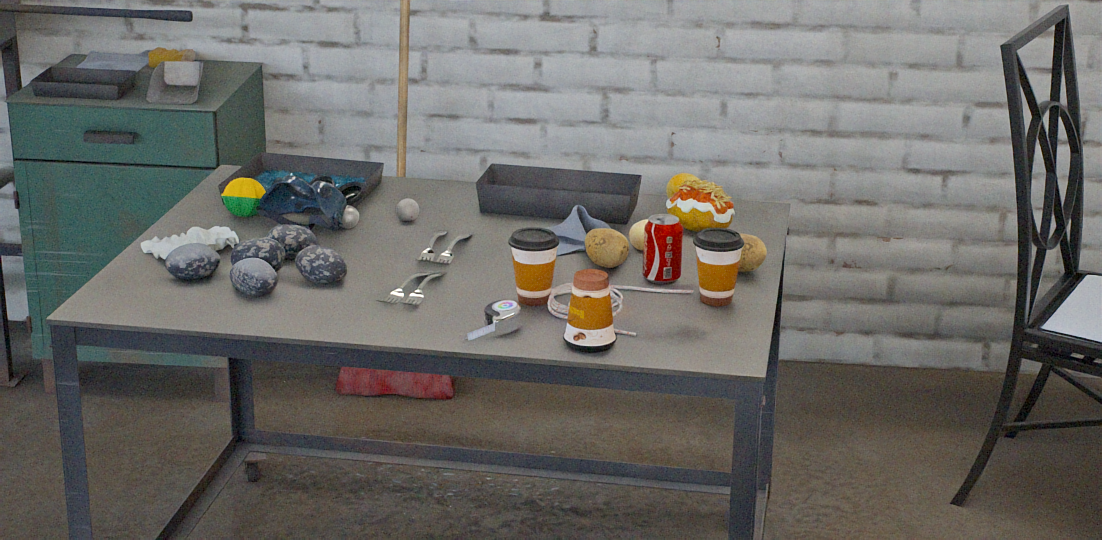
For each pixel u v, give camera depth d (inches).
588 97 168.83
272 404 165.81
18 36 172.05
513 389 169.54
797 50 165.23
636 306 116.98
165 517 146.07
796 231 171.83
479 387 169.84
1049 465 157.04
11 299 182.24
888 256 171.66
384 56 169.20
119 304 116.02
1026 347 142.55
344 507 147.88
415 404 166.20
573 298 109.38
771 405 142.66
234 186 130.39
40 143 157.37
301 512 147.03
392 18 167.87
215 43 170.56
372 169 139.67
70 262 161.17
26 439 158.74
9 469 153.53
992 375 174.35
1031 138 140.31
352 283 119.99
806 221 171.17
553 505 148.66
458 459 148.94
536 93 169.27
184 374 171.70
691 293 119.24
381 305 116.48
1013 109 136.78
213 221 130.90
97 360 164.40
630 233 126.14
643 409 165.92
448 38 167.99
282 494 149.83
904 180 168.83
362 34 168.76
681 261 120.83
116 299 116.80
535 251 114.63
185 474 152.94
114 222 159.35
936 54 164.24
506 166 136.95
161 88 159.86
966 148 167.09
